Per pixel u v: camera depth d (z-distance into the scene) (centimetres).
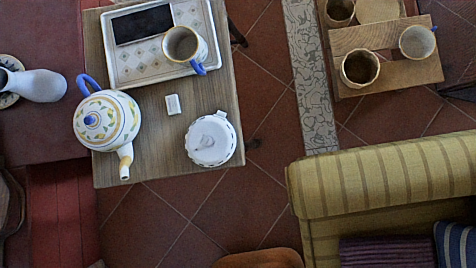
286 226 143.6
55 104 117.1
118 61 98.0
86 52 99.5
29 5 122.6
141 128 95.7
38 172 119.1
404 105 148.9
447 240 93.7
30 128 116.2
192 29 88.8
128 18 98.7
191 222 145.5
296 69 152.9
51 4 122.4
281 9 157.2
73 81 118.0
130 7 99.4
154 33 97.8
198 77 97.1
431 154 88.2
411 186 86.7
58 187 127.0
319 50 153.8
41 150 115.0
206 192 146.9
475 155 86.7
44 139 115.5
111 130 84.4
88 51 99.5
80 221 135.8
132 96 97.1
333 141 147.8
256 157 148.1
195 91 96.6
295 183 88.9
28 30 121.3
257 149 148.6
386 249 96.0
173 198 147.0
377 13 131.4
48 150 114.9
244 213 145.0
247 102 151.7
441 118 147.5
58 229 124.1
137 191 148.0
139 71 97.3
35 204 115.7
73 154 114.4
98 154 95.1
